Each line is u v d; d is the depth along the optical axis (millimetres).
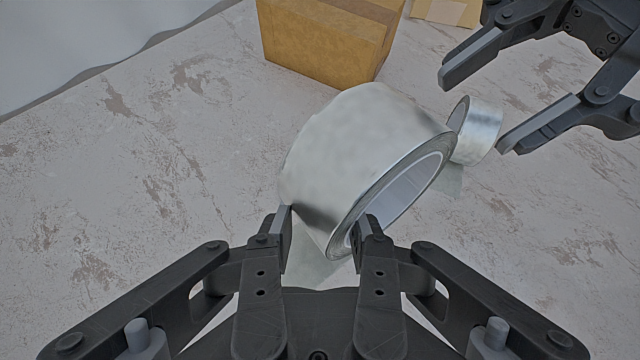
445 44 616
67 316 328
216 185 420
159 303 80
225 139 459
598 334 361
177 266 96
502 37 153
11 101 446
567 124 135
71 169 415
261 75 532
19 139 432
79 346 65
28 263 351
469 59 156
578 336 358
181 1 549
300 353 65
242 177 429
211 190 415
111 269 355
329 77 511
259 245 110
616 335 362
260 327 62
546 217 434
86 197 397
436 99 536
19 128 441
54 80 473
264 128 475
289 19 448
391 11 455
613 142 517
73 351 64
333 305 80
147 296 81
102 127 453
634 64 124
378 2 465
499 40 155
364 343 58
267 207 409
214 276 105
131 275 354
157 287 85
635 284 395
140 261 362
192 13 583
